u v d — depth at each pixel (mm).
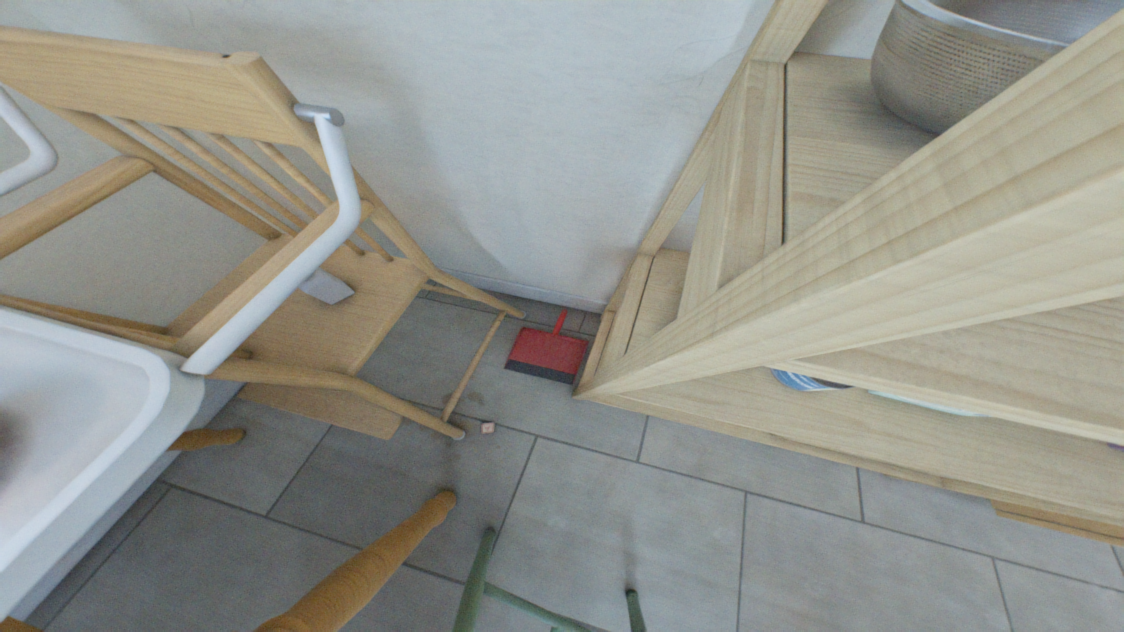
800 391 455
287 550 742
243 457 846
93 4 411
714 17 273
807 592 708
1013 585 717
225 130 282
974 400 113
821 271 72
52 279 554
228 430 835
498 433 880
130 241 626
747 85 237
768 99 226
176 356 230
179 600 695
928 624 681
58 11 435
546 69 350
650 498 801
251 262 539
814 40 271
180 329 470
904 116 187
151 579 713
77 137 525
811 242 80
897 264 55
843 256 67
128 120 322
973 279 53
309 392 639
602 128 404
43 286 547
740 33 279
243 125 269
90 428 203
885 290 62
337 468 833
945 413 440
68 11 431
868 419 435
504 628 674
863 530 768
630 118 381
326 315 484
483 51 348
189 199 686
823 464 845
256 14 370
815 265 75
